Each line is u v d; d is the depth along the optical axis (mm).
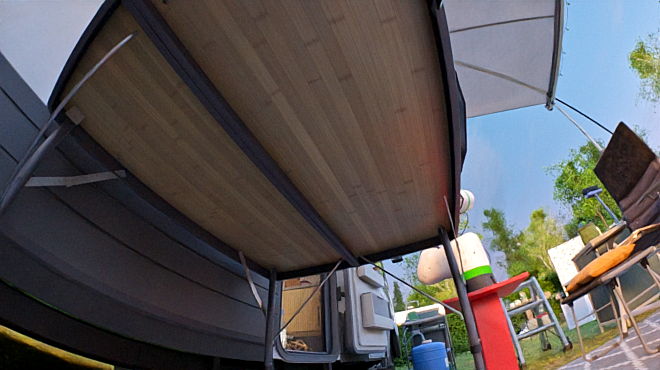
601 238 1082
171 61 235
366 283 1590
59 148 283
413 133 370
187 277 503
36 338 376
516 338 1339
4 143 174
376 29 251
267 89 307
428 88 310
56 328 418
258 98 316
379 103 329
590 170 4969
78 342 472
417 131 367
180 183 437
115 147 355
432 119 350
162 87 286
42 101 251
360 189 469
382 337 1451
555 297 4088
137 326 344
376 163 418
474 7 1389
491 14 1392
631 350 389
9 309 287
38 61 240
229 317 574
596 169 1177
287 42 261
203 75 276
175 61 236
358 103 329
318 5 229
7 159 178
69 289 247
